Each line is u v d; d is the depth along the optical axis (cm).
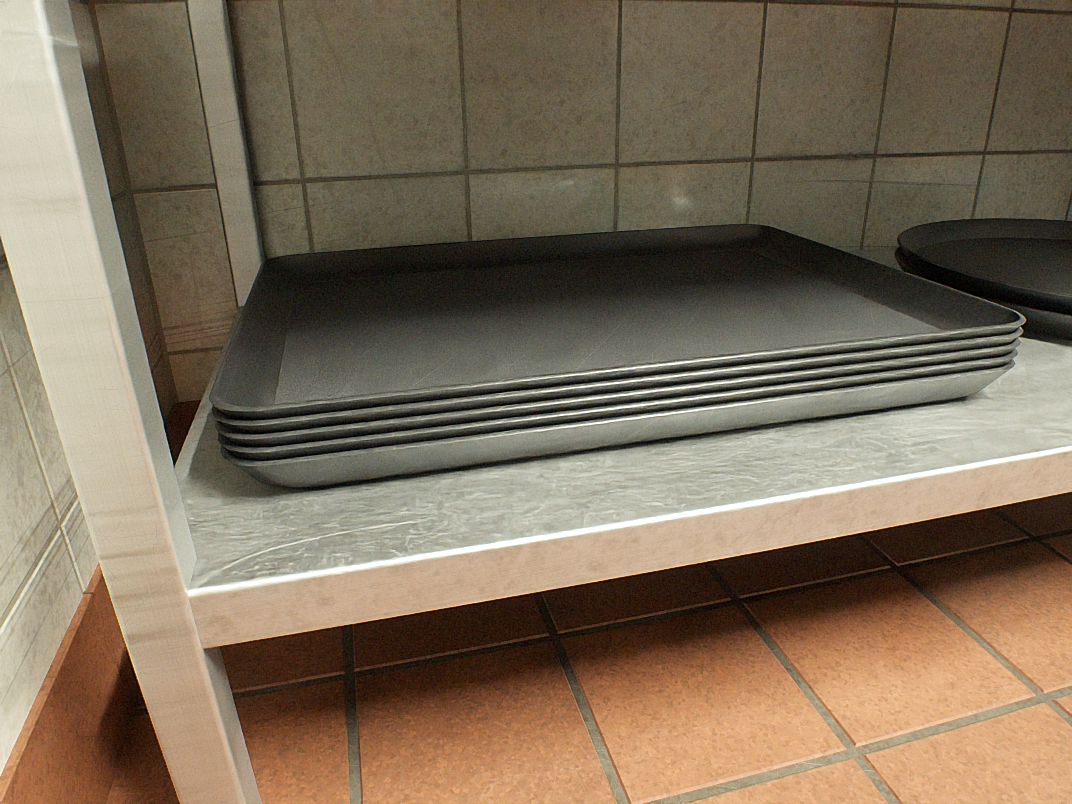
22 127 20.7
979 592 57.4
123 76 58.8
